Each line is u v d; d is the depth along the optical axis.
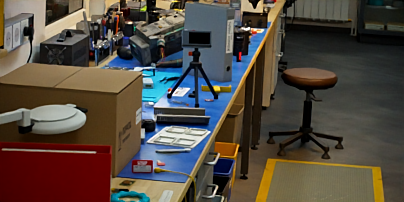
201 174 3.139
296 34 10.217
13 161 1.776
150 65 4.191
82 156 1.782
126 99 2.667
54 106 2.523
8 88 2.610
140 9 4.918
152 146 2.939
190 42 3.488
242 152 5.147
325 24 10.450
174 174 2.672
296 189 5.036
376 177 5.302
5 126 2.635
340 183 5.167
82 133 2.601
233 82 3.920
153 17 4.268
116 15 4.452
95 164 1.787
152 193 2.508
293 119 6.540
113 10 4.925
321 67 8.443
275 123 6.409
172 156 2.844
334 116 6.677
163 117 3.189
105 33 4.330
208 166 3.311
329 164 5.516
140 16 4.982
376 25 9.910
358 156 5.711
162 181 2.612
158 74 3.994
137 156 2.826
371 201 4.887
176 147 2.940
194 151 2.906
